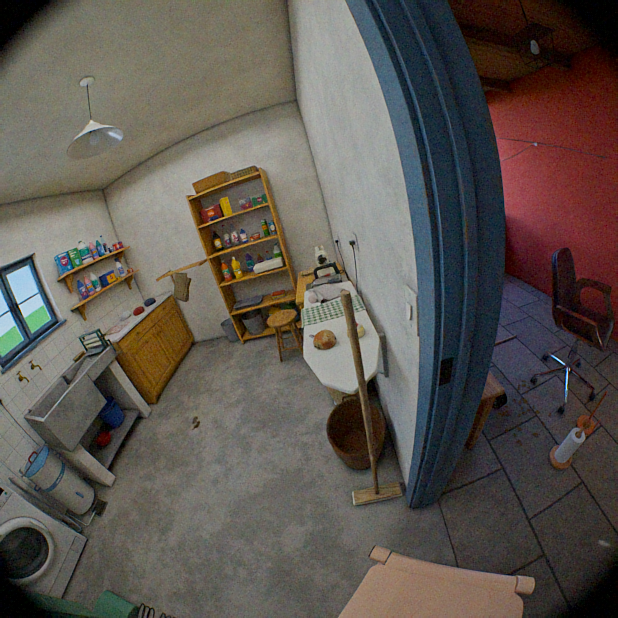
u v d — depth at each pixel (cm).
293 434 162.5
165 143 205.1
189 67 93.8
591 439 65.5
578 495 47.3
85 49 35.2
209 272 294.4
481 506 77.1
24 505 46.4
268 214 264.7
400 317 72.7
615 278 98.1
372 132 48.2
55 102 51.6
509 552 47.2
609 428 60.7
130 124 129.3
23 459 77.4
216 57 93.7
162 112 138.0
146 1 29.3
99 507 104.4
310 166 240.8
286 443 156.3
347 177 95.7
